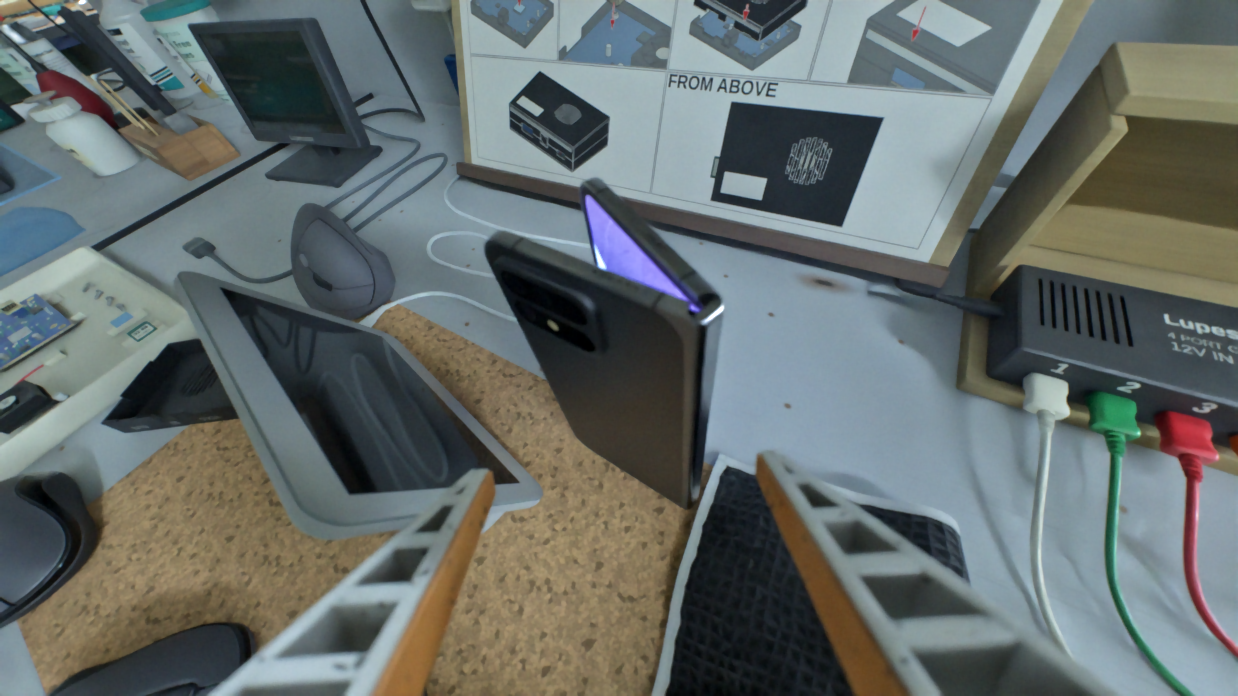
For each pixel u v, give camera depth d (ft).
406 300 1.102
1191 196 0.745
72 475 0.895
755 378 0.847
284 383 0.510
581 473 0.754
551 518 0.712
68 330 1.193
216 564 0.730
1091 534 0.618
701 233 1.147
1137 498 0.640
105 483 0.872
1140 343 0.649
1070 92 0.940
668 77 0.980
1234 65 0.593
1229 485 0.636
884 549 0.232
